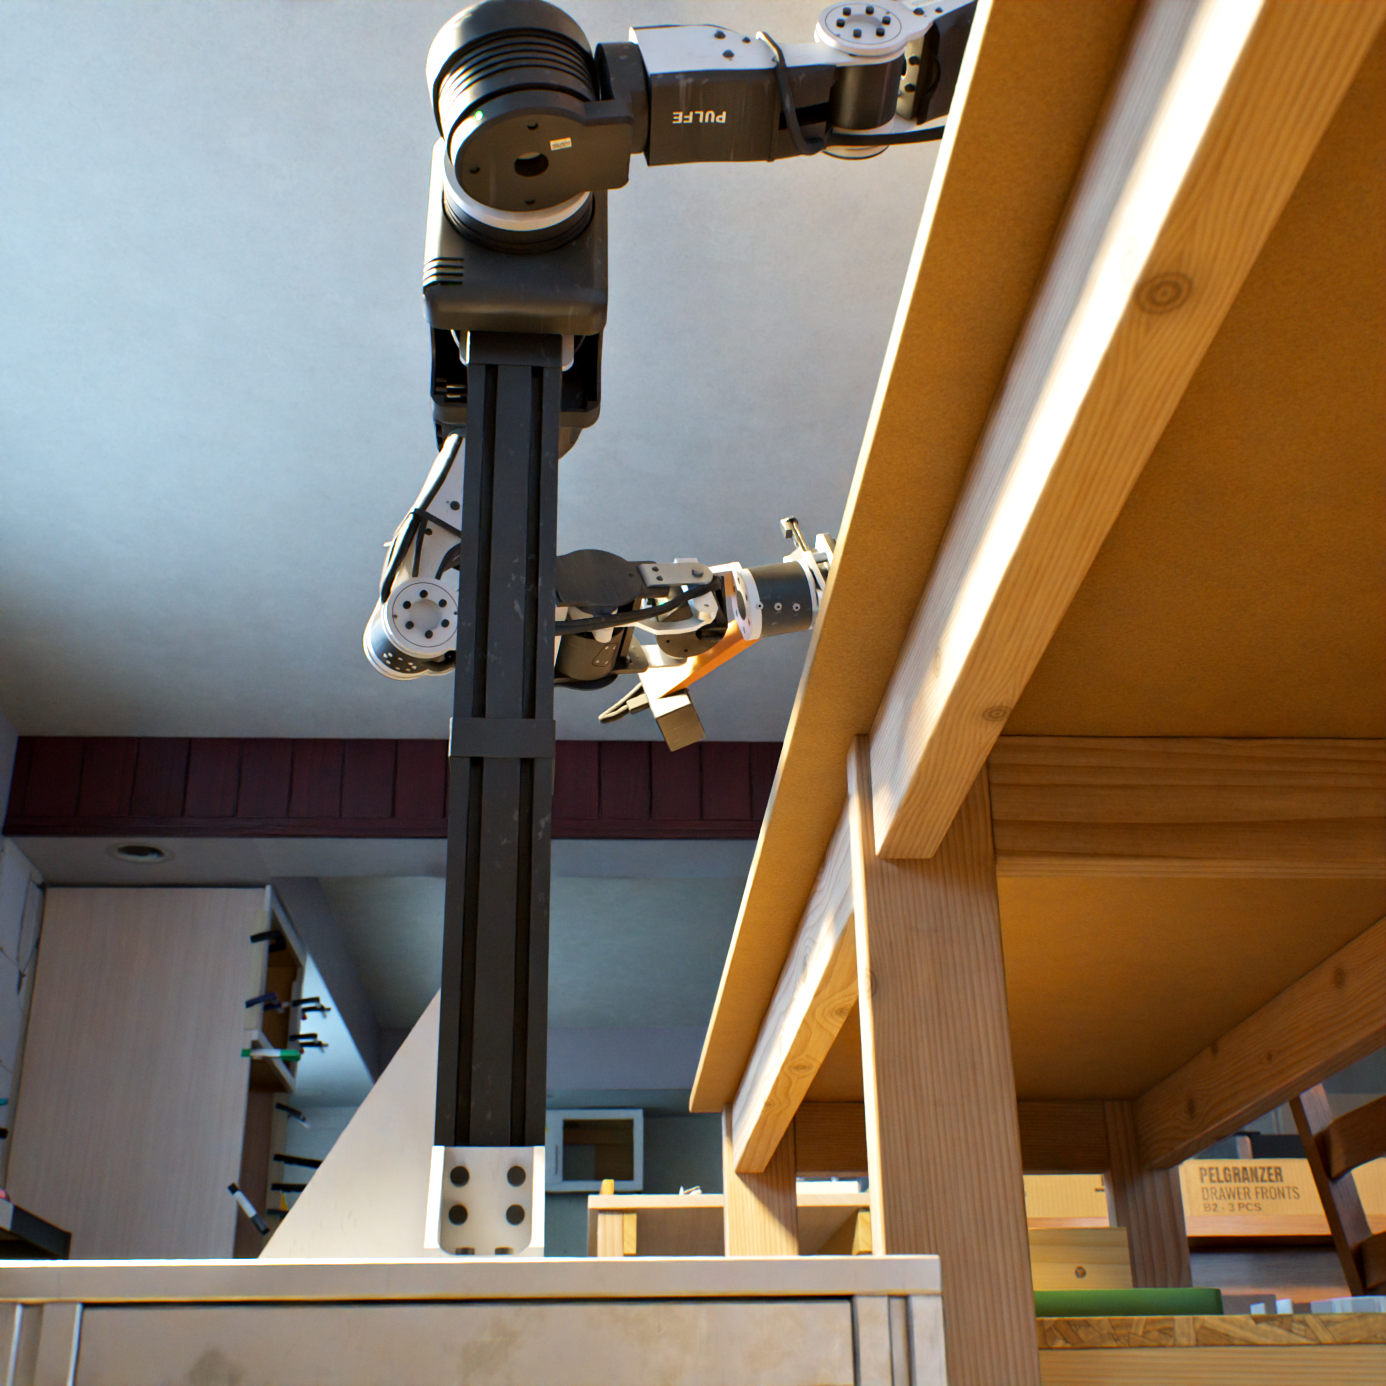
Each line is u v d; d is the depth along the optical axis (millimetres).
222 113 2877
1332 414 854
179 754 5149
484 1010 1006
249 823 5071
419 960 7330
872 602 1023
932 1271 783
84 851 5194
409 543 1298
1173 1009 1895
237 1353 744
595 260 1176
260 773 5142
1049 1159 2282
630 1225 2691
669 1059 8368
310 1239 946
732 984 1770
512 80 1066
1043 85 651
